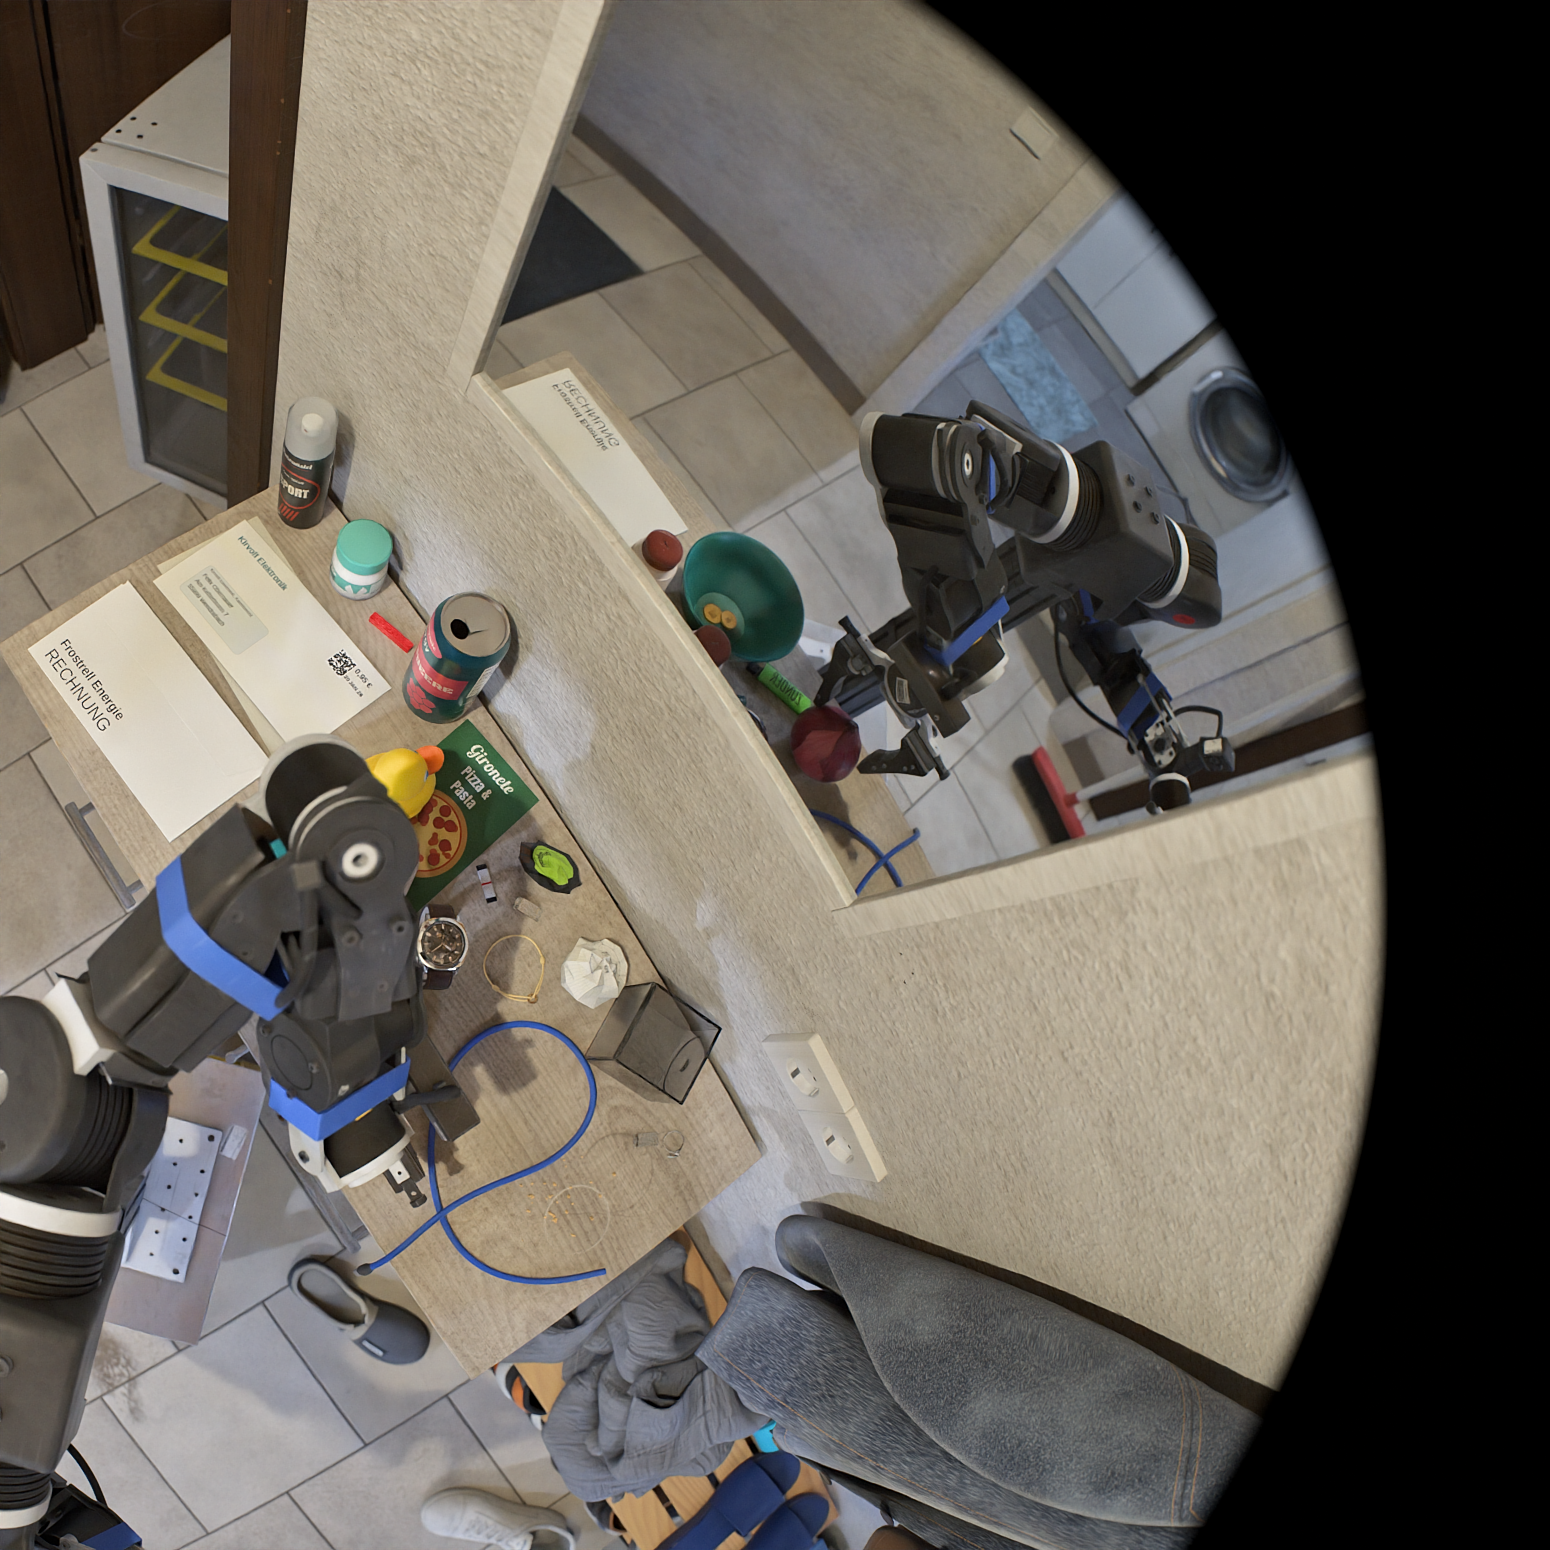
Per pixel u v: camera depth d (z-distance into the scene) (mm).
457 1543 1620
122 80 1184
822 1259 729
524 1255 859
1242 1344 309
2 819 1756
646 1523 1174
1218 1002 293
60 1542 641
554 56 321
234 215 696
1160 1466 276
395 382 707
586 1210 866
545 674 797
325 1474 1632
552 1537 1594
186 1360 1651
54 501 1839
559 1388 1198
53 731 901
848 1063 669
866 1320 574
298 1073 560
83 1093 505
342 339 730
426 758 833
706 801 678
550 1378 1199
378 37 417
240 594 922
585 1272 859
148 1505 1610
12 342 1779
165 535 1837
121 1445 1624
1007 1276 559
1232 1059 292
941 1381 466
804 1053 706
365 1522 1621
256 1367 1654
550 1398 1196
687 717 640
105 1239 538
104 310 1345
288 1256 1683
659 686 650
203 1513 1612
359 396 773
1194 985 307
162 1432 1631
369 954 500
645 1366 1089
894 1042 595
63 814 1763
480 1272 856
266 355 840
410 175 503
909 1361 504
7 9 957
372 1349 1613
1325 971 220
